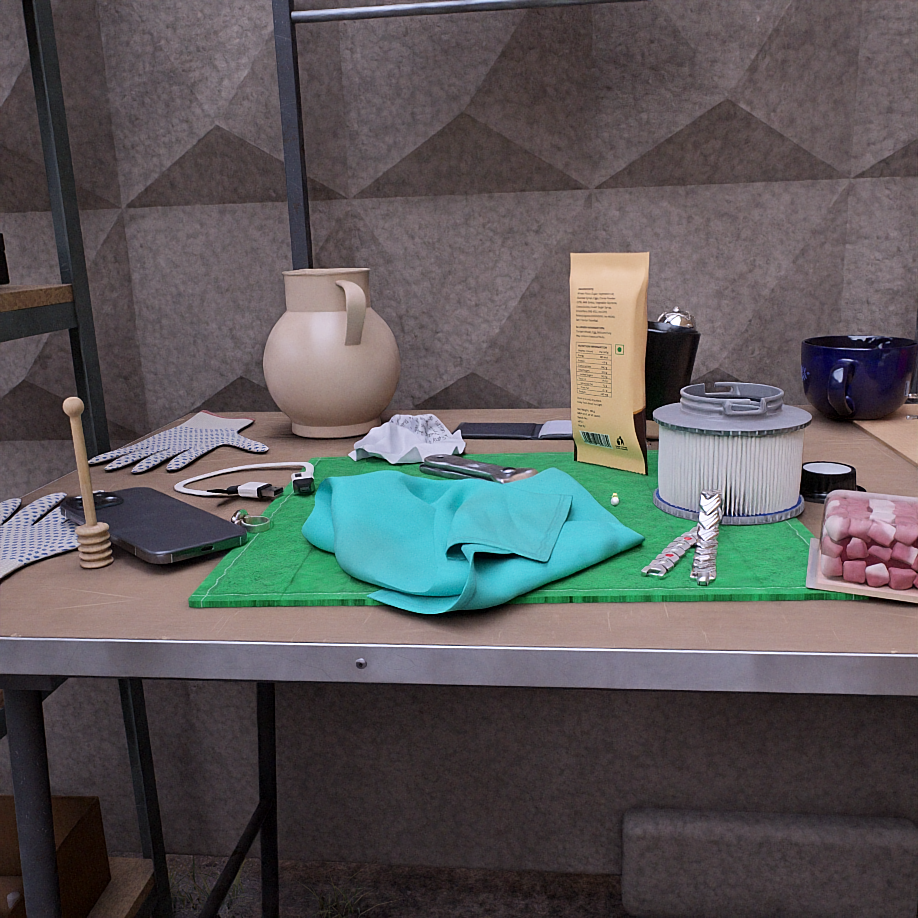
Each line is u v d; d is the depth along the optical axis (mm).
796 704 1216
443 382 1134
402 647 460
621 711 1248
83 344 990
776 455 603
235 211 1134
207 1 1066
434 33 1038
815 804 1250
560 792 1291
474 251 1104
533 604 504
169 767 1356
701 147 1041
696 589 505
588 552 535
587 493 609
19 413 1221
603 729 1258
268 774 1119
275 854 1154
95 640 480
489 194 1096
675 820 1254
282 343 897
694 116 1023
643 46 1023
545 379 1131
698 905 1264
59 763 1377
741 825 1240
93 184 1140
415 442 831
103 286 1171
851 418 907
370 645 463
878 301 1067
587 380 741
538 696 1257
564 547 533
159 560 565
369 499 568
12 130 1115
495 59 1033
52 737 1366
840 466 682
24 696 572
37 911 612
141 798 1163
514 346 1116
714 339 1080
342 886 1339
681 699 1234
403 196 1108
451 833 1329
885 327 1071
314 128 1091
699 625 470
